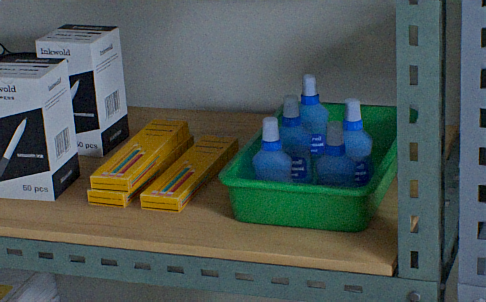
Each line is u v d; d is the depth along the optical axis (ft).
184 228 4.092
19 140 4.322
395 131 4.621
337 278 3.810
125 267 4.074
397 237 3.926
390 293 3.766
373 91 5.011
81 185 4.513
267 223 4.069
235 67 5.183
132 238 4.041
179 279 4.018
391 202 4.194
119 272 4.091
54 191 4.377
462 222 3.599
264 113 5.222
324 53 5.019
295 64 5.082
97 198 4.315
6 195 4.432
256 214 4.064
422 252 3.684
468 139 3.491
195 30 5.179
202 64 5.231
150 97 5.383
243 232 4.033
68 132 4.470
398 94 3.510
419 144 3.549
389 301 3.778
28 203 4.380
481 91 3.422
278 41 5.068
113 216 4.223
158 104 5.383
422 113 3.508
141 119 5.182
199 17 5.148
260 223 4.080
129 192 4.262
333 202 3.939
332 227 3.987
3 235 4.212
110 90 4.786
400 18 3.419
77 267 4.143
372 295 3.791
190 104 5.328
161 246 4.003
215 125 5.053
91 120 4.728
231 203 4.096
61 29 4.817
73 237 4.111
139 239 4.030
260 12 5.044
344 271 3.803
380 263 3.757
